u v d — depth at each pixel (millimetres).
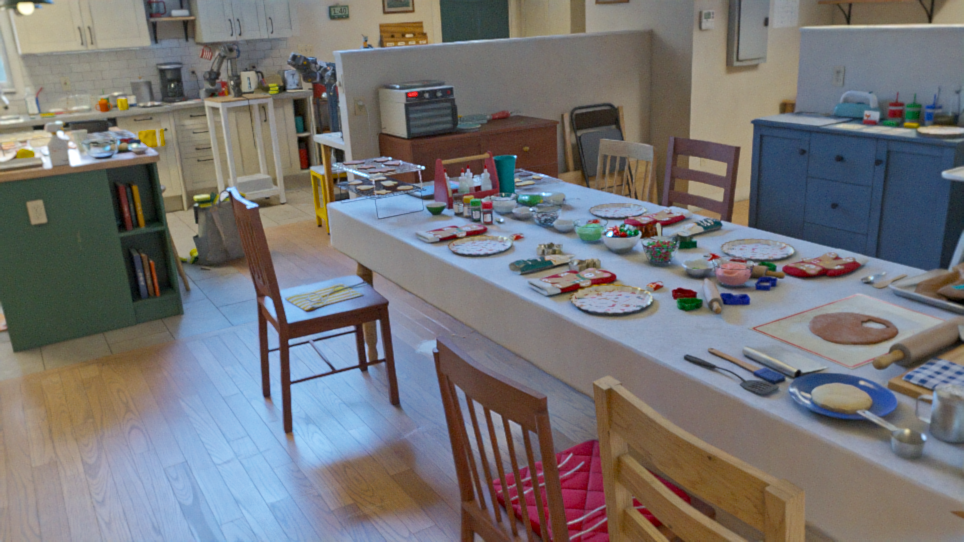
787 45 6211
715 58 5841
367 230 3205
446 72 5198
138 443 3126
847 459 1444
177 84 6957
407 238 2936
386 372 3298
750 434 1636
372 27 8119
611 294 2260
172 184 6901
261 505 2683
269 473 2871
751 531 2422
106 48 6627
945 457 1394
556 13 8445
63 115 6427
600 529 1696
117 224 4415
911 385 1615
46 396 3573
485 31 8811
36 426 3305
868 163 4079
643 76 6080
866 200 4132
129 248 4479
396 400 3328
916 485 1335
